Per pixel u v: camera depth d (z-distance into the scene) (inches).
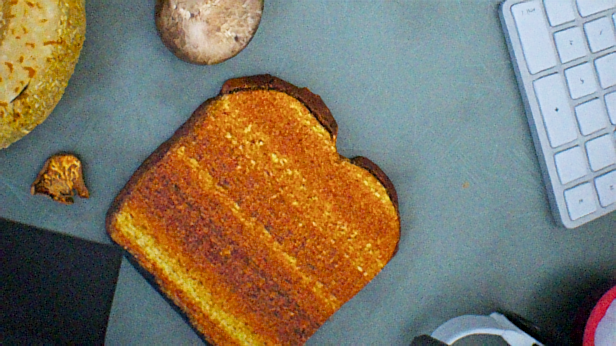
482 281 16.61
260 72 15.89
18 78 13.06
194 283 14.52
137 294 14.69
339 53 16.37
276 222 15.09
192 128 14.99
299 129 15.43
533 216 17.10
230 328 14.58
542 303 16.92
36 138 14.56
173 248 14.51
